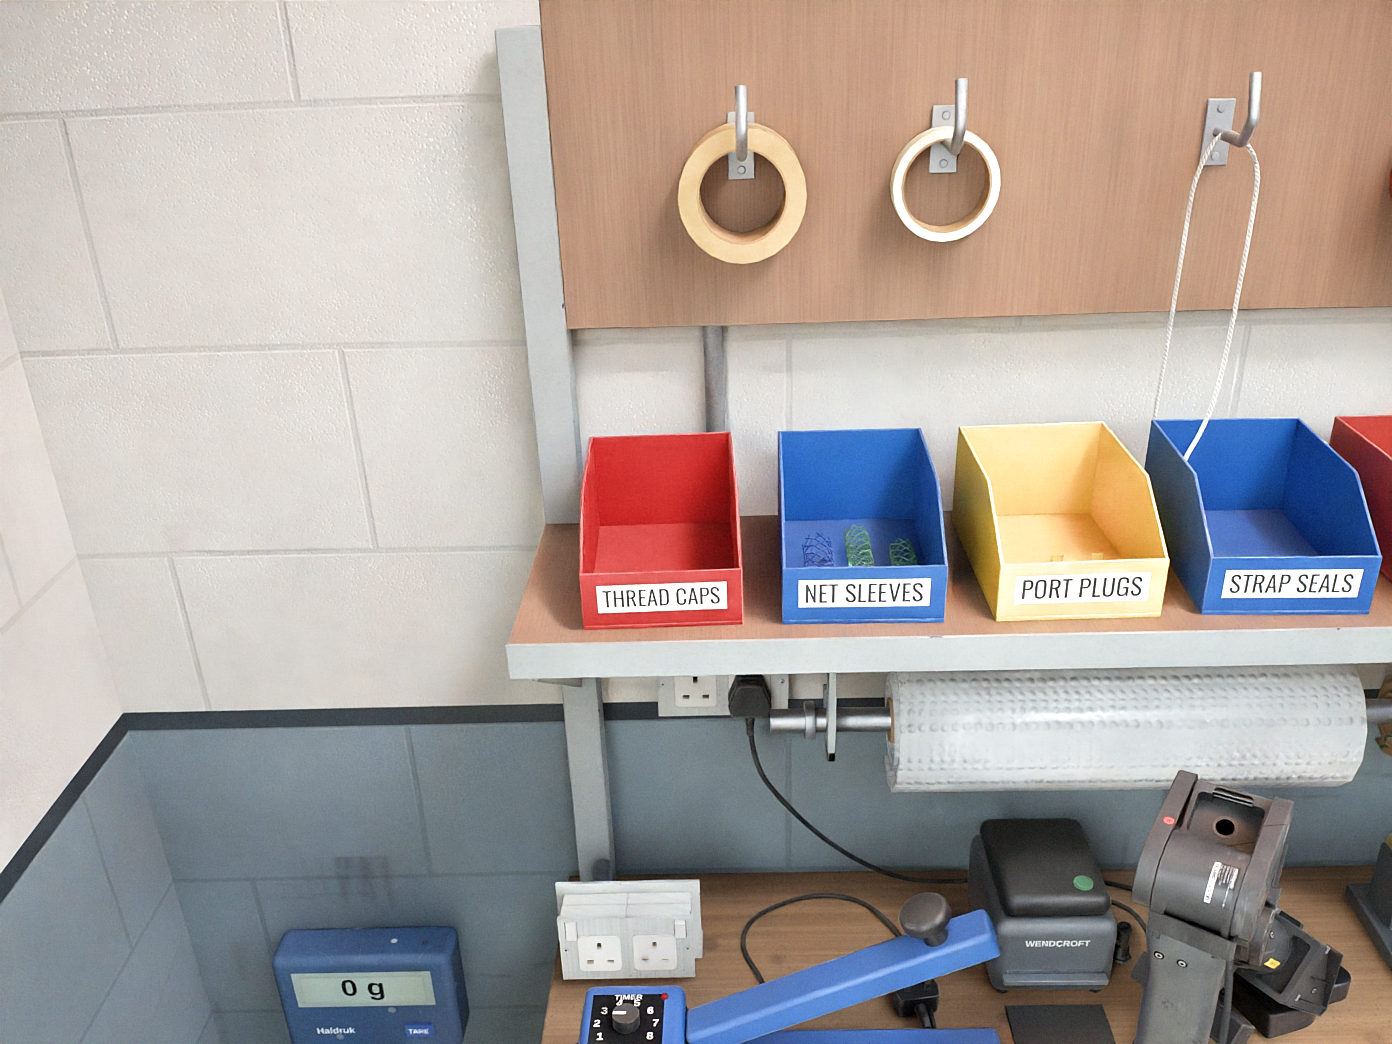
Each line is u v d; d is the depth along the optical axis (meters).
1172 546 1.176
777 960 1.451
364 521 1.370
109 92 1.166
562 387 1.245
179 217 1.220
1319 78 1.105
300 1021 1.596
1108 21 1.087
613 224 1.172
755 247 1.128
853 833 1.565
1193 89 1.112
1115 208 1.161
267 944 1.661
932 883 1.555
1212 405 1.188
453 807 1.552
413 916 1.636
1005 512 1.285
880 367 1.282
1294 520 1.240
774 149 1.090
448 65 1.153
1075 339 1.266
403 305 1.258
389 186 1.204
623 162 1.146
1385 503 1.145
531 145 1.139
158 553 1.391
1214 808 1.020
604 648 1.080
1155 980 1.000
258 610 1.424
